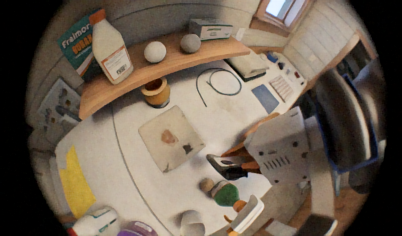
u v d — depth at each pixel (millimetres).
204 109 436
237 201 173
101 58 132
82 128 275
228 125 425
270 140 95
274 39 797
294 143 74
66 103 174
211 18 357
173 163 316
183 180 312
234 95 495
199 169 338
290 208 1006
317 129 64
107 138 305
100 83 215
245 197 311
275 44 902
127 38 268
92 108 184
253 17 443
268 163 105
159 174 304
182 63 290
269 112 562
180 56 303
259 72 616
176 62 288
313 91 2446
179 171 323
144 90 307
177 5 257
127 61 208
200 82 491
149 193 266
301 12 410
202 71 517
